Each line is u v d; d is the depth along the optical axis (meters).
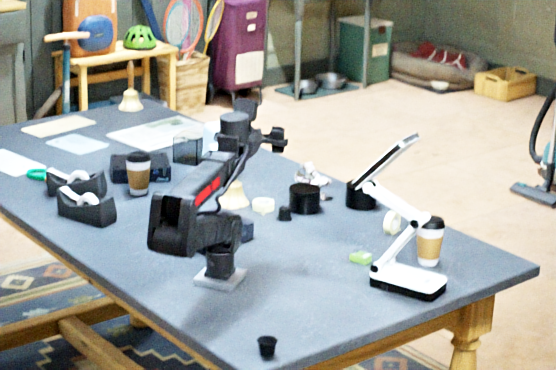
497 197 5.178
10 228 4.672
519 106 6.701
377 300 2.324
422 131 6.142
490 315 2.559
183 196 2.101
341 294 2.348
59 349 3.671
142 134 3.345
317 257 2.529
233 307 2.278
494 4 7.143
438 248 2.477
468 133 6.133
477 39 7.327
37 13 5.787
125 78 6.264
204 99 6.355
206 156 2.286
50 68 5.937
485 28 7.250
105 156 3.168
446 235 2.670
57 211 2.755
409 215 2.318
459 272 2.466
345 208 2.825
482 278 2.437
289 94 6.750
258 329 2.188
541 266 4.428
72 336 3.532
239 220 2.379
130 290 2.339
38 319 3.592
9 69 5.347
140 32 5.946
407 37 7.633
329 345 2.132
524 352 3.735
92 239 2.593
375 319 2.240
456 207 5.041
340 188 2.963
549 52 6.858
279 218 2.734
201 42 6.527
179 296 2.319
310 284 2.392
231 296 2.327
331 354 2.136
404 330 2.418
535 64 6.971
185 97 6.261
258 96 6.735
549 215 4.971
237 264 2.482
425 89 6.981
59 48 5.936
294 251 2.559
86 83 5.729
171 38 6.385
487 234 4.742
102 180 2.835
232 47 6.279
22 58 5.367
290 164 3.139
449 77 6.907
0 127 3.414
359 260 2.498
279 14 6.861
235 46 6.286
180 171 3.061
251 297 2.325
